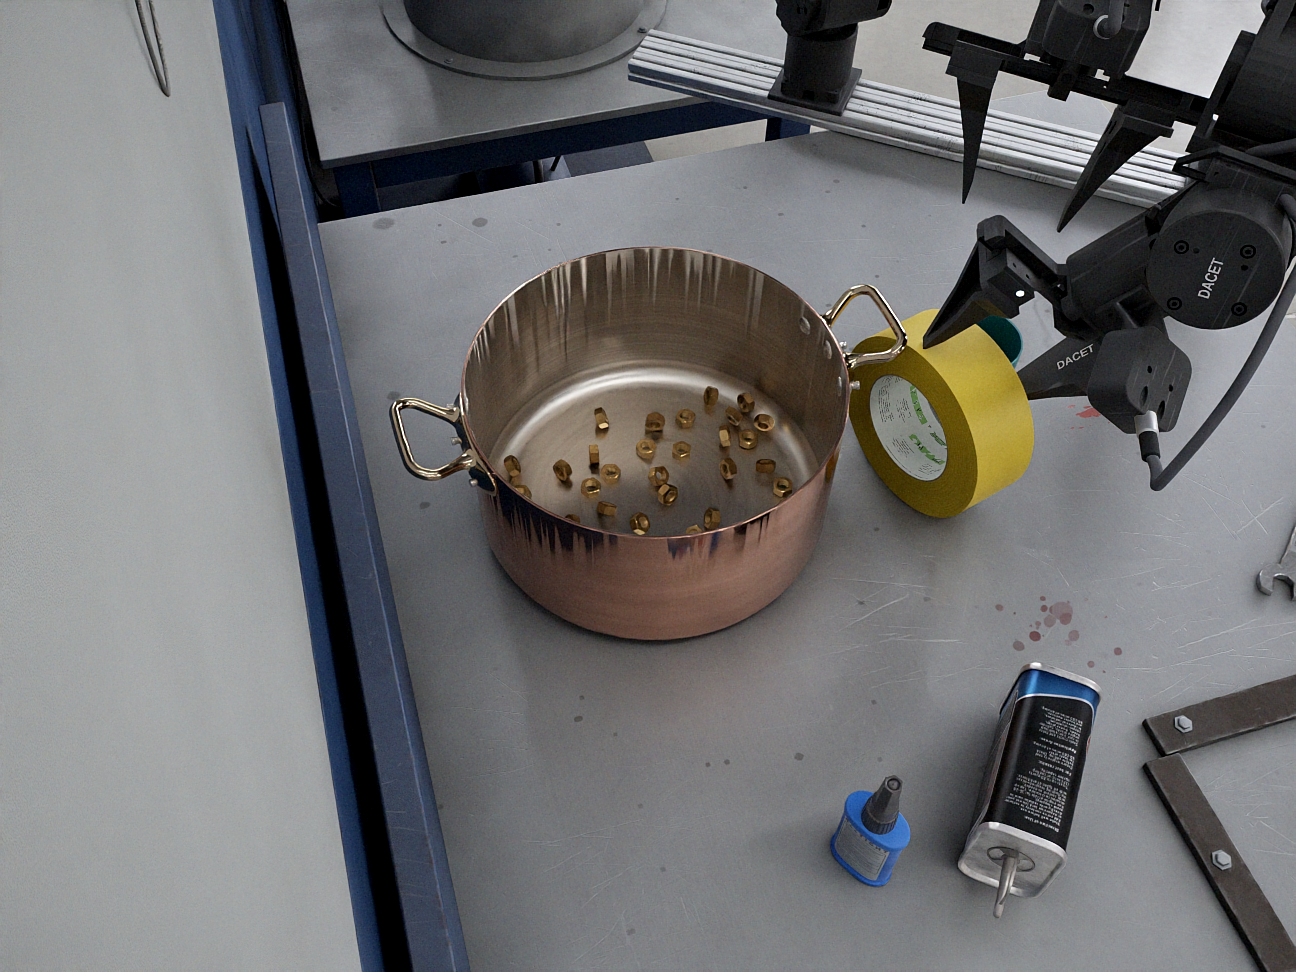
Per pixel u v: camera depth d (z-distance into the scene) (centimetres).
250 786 34.0
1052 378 75.9
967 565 81.3
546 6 126.0
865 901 67.7
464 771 72.0
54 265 26.1
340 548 67.1
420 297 95.9
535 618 78.4
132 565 26.7
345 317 94.5
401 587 79.7
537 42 129.1
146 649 26.2
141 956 21.0
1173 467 59.9
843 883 68.3
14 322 22.3
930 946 66.3
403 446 69.6
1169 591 80.3
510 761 72.5
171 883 23.9
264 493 51.9
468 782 71.6
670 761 72.6
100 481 25.7
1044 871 65.1
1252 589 80.5
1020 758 65.3
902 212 102.8
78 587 22.4
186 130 54.5
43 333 24.1
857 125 108.2
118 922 20.3
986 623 78.7
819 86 106.3
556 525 68.4
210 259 52.3
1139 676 76.5
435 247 99.4
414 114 126.1
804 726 74.1
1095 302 67.9
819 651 77.2
